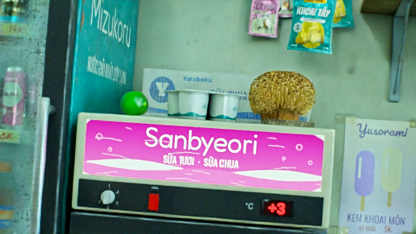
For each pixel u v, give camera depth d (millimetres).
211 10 2279
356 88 2227
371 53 2226
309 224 1624
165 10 2294
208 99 1765
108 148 1677
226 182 1648
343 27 2237
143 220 1660
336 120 2230
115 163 1674
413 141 2202
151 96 2040
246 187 1644
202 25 2281
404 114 2210
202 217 1652
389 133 2210
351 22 2217
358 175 2215
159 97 2037
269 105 1851
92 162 1680
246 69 2262
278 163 1637
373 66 2224
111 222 1668
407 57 2215
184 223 1651
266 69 2256
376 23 2227
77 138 1687
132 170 1670
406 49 2216
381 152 2210
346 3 2211
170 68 2286
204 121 1660
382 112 2217
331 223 2220
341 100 2230
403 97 2212
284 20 2256
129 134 1673
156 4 2297
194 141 1658
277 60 2254
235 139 1649
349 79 2230
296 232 1625
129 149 1672
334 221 2220
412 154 2200
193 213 1651
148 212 1662
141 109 1780
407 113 2209
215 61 2273
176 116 1799
